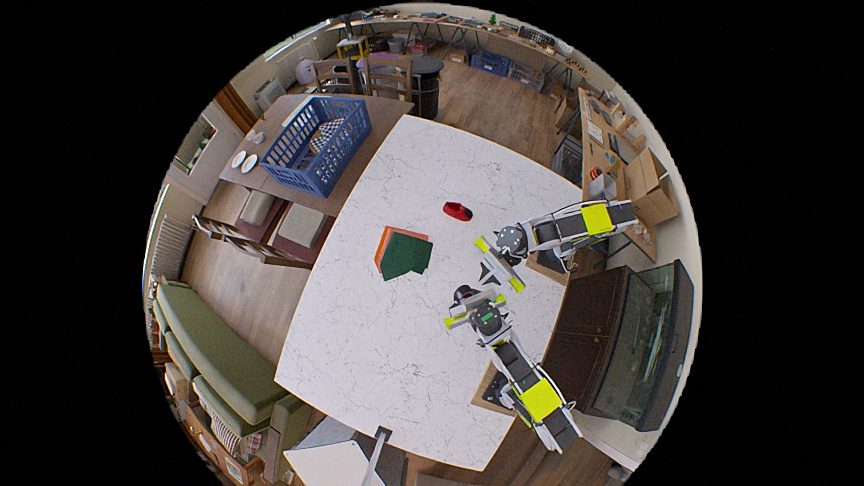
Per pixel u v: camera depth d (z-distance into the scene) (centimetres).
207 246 177.0
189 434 138.7
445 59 207.4
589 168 102.5
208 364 91.8
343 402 79.7
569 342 134.0
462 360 81.6
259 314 168.0
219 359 104.1
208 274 173.1
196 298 149.0
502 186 89.8
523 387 43.7
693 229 51.5
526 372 44.9
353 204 89.1
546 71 195.6
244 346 144.1
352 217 88.4
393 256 83.9
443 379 80.8
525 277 85.1
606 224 41.4
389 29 196.1
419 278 85.3
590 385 95.0
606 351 94.0
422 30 192.5
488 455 76.3
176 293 120.5
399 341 82.6
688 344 48.4
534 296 84.2
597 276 127.1
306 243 123.2
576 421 125.7
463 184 89.8
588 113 110.2
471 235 87.1
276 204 130.3
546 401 39.6
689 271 59.1
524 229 47.3
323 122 104.0
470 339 82.5
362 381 80.8
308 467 72.5
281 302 169.2
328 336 82.9
